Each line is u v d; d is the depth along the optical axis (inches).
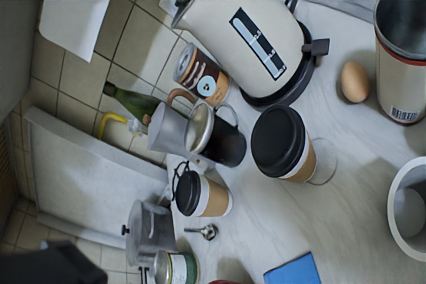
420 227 3.03
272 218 9.31
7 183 14.96
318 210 7.22
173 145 12.90
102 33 13.88
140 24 14.80
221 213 11.52
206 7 6.98
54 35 8.81
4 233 14.16
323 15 9.33
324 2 9.22
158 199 27.21
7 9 5.83
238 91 15.41
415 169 2.77
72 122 17.63
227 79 16.40
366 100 6.24
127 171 22.27
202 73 14.64
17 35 8.06
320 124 8.33
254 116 12.92
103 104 18.06
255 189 10.99
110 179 22.23
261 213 10.05
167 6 14.49
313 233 7.06
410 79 2.83
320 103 8.58
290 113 5.72
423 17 2.46
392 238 3.94
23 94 11.94
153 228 17.48
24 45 9.58
